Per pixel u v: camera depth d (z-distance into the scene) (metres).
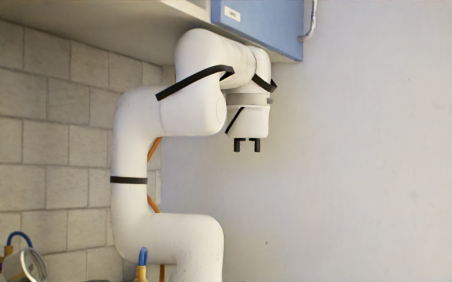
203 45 1.465
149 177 2.055
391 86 1.985
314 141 2.026
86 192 1.787
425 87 1.967
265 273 2.050
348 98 2.008
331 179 2.015
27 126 1.589
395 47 1.984
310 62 2.031
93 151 1.811
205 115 1.457
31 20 1.531
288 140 2.041
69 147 1.725
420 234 1.965
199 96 1.457
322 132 2.022
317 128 2.025
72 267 1.739
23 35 1.576
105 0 1.352
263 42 1.752
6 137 1.530
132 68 1.970
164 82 2.117
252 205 2.060
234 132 1.698
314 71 2.028
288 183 2.040
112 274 1.893
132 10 1.428
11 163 1.547
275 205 2.046
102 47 1.830
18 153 1.564
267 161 2.052
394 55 1.985
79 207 1.763
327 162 2.018
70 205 1.730
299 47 1.983
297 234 2.033
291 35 1.925
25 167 1.585
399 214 1.977
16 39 1.555
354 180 2.002
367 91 1.998
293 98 2.040
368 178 1.995
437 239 1.956
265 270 2.050
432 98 1.963
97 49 1.823
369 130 1.996
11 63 1.542
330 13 2.021
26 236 1.436
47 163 1.652
